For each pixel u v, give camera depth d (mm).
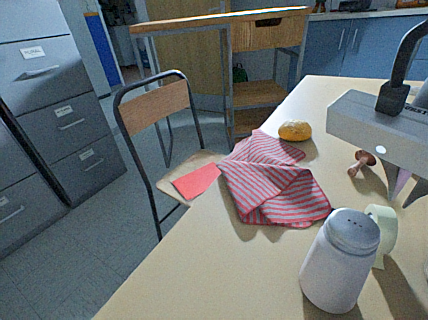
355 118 131
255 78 2914
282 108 639
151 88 3699
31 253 1195
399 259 252
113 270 1072
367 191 343
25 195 1176
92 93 1346
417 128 112
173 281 255
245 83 1841
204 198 363
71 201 1409
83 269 1090
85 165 1423
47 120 1177
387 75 1711
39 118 1144
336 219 177
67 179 1346
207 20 1179
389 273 241
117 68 3680
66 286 1027
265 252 274
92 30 3212
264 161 413
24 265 1139
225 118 2041
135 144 2116
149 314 229
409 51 96
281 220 305
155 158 1876
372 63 1721
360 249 161
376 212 244
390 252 260
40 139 1171
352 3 1776
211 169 917
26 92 1071
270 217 306
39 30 1055
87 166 1436
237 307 227
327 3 2116
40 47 1072
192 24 1184
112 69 3622
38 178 1209
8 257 1188
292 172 363
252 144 465
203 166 940
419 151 110
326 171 391
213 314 224
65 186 1346
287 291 235
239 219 320
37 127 1146
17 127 1090
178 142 2072
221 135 2109
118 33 4848
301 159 425
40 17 1046
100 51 3384
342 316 212
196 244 293
